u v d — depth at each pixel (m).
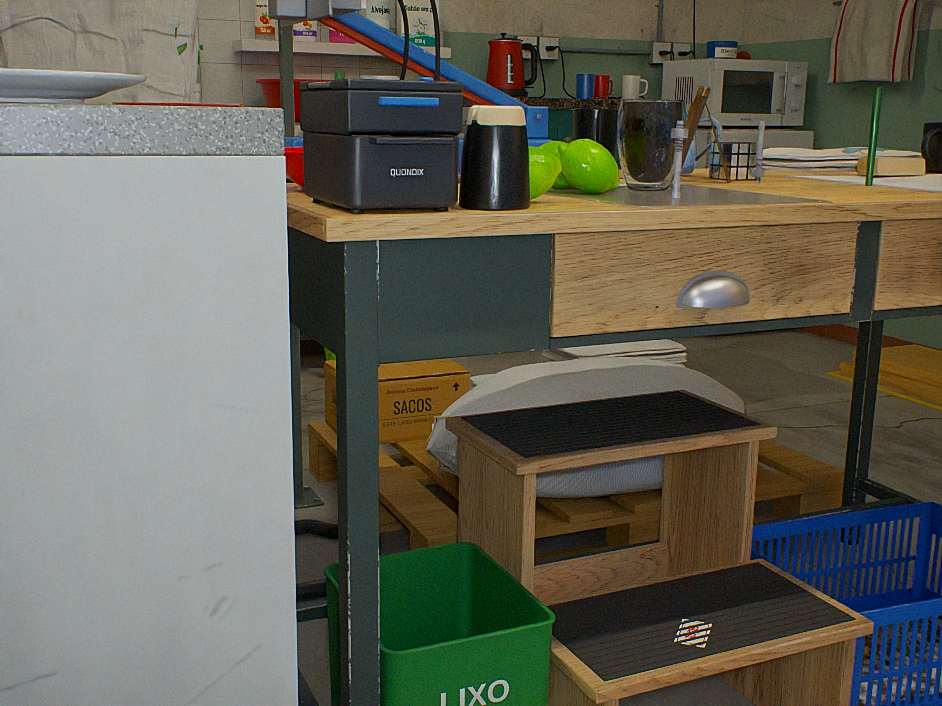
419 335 1.084
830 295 1.299
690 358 3.989
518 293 1.121
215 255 0.902
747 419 1.640
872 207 1.261
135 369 0.895
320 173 1.097
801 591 1.554
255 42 3.737
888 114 4.023
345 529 1.099
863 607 1.977
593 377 2.278
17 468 0.872
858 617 1.484
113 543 0.918
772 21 4.564
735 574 1.607
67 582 0.909
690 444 1.550
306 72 3.981
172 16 2.278
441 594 1.509
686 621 1.456
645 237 1.170
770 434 1.613
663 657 1.359
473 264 1.092
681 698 1.674
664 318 1.204
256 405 0.945
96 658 0.934
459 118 1.048
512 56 4.057
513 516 1.495
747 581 1.584
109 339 0.881
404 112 1.023
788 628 1.442
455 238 1.078
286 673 1.014
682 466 1.780
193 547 0.949
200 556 0.953
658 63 4.560
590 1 4.404
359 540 1.100
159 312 0.893
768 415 3.250
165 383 0.908
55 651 0.917
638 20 4.516
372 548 1.108
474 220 1.050
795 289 1.274
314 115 1.100
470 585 1.514
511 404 2.192
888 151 2.001
